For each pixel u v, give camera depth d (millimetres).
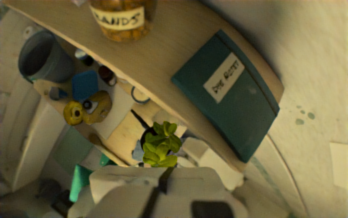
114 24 84
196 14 109
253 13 74
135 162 633
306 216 226
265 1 53
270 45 87
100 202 71
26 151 956
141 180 123
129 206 60
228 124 104
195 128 118
